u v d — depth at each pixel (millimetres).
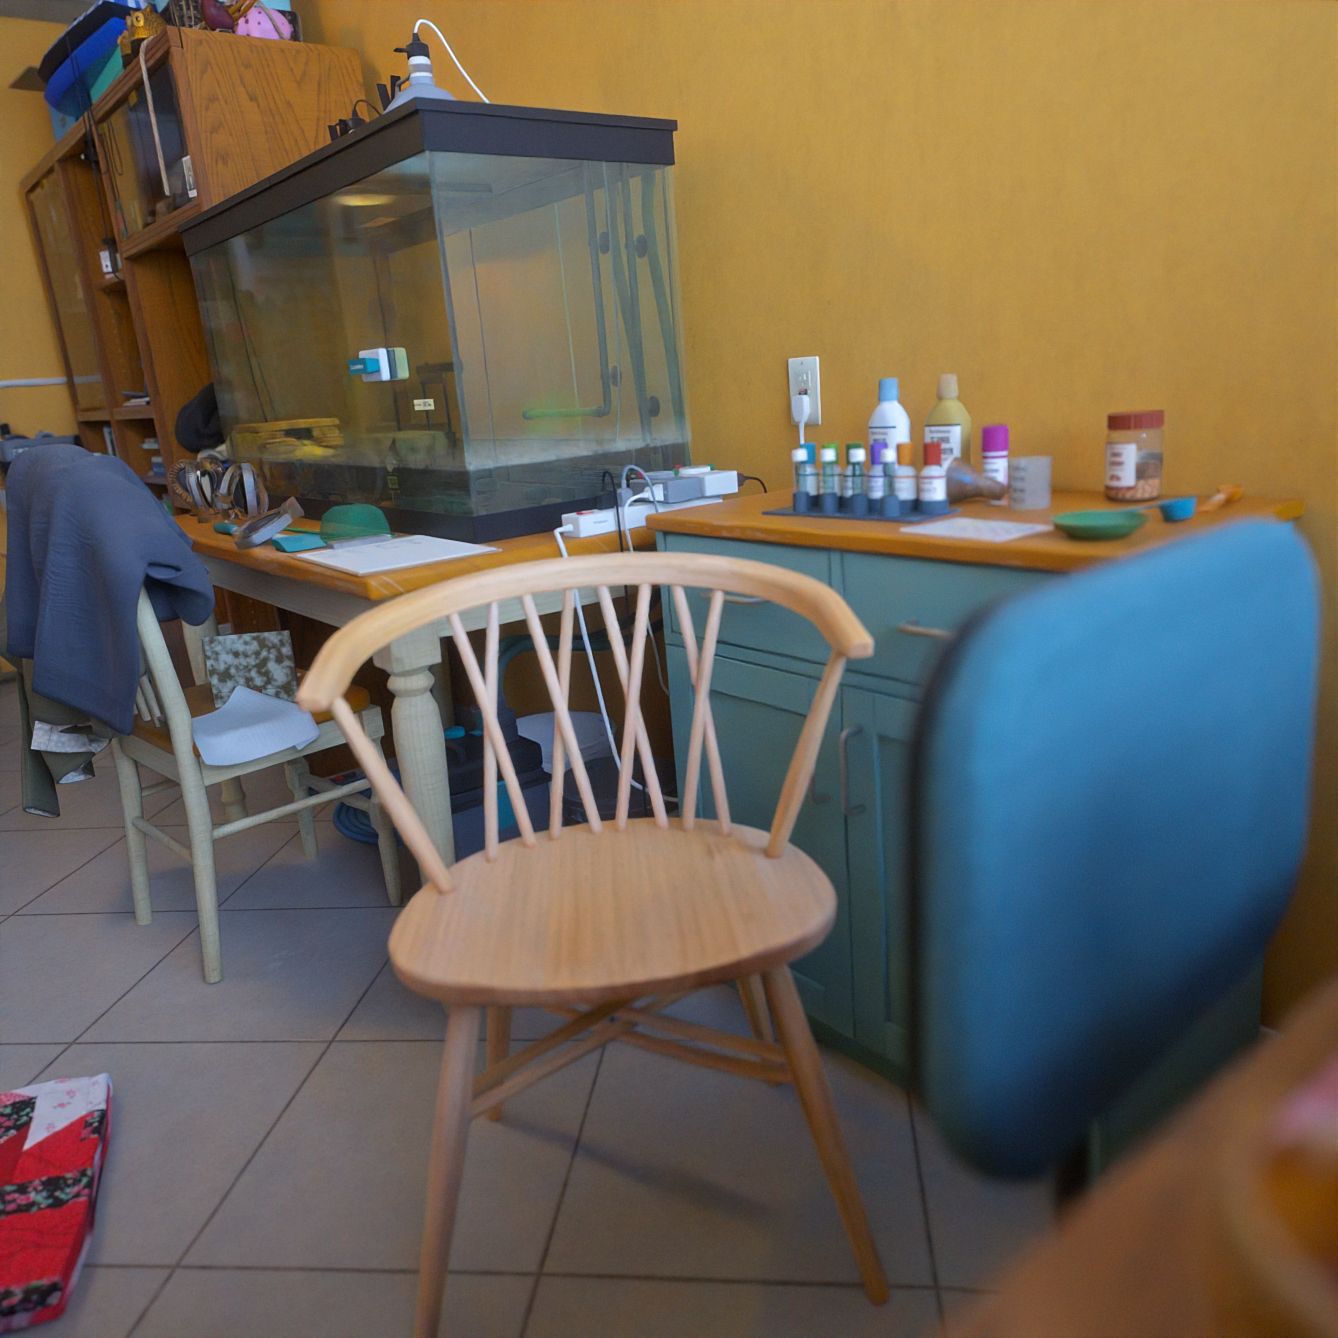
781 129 1808
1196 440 1388
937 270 1632
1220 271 1323
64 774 2091
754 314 1950
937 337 1657
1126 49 1354
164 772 1990
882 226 1692
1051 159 1457
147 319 3296
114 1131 1605
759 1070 1203
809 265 1824
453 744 1910
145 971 2050
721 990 1825
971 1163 489
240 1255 1353
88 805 2945
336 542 1798
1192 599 528
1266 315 1294
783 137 1809
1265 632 596
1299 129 1229
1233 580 557
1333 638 1315
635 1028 1740
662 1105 1554
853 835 1449
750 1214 1345
